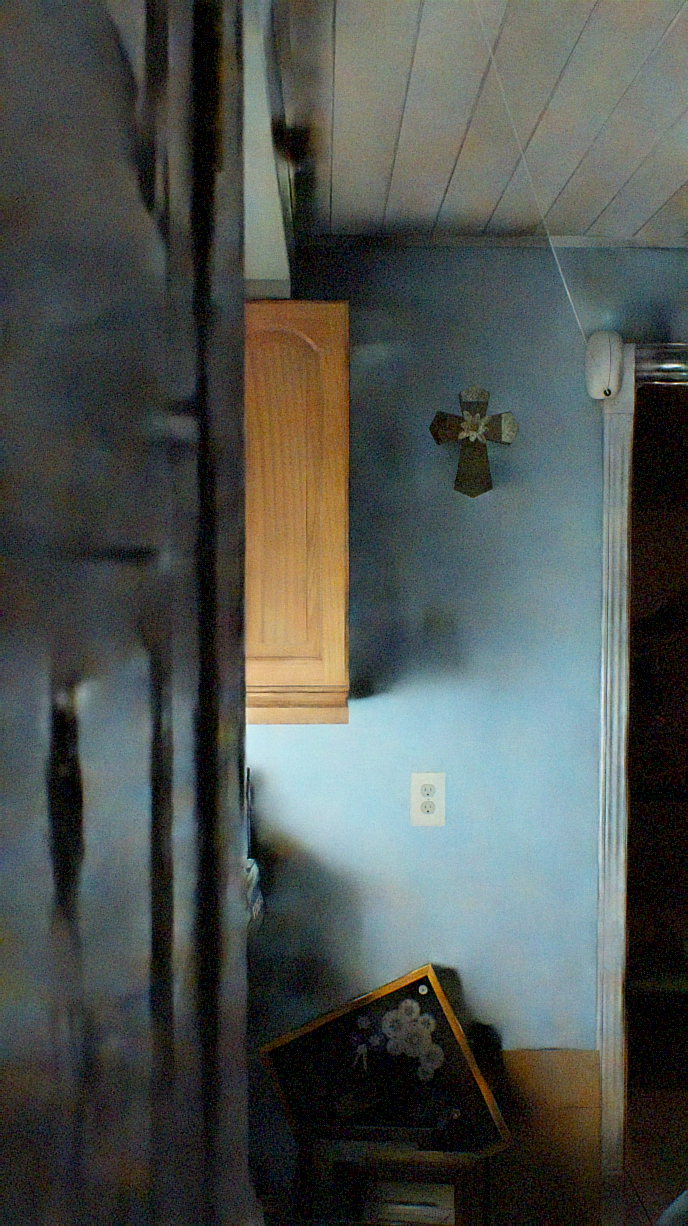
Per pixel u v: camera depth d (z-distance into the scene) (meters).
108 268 0.344
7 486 0.234
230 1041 0.638
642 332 2.607
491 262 2.593
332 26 1.552
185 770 0.535
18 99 0.242
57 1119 0.309
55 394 0.276
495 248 2.592
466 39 1.588
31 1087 0.254
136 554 0.445
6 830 0.234
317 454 2.292
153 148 0.467
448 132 1.941
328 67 1.678
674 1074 3.552
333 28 1.561
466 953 2.673
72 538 0.306
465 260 2.592
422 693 2.640
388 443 2.610
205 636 0.606
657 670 4.496
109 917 0.360
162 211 0.472
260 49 1.236
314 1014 2.673
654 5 1.487
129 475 0.382
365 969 2.670
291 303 2.267
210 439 0.601
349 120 1.885
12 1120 0.239
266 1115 2.683
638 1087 3.465
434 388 2.605
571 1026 2.686
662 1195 2.884
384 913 2.664
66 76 0.288
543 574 2.631
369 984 2.672
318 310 2.268
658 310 2.606
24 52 0.247
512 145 2.001
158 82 0.468
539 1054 2.667
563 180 2.189
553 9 1.499
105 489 0.340
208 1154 0.621
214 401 0.600
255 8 1.142
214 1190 0.622
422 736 2.645
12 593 0.239
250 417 2.277
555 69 1.685
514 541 2.626
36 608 0.259
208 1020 0.617
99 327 0.330
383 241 2.580
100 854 0.345
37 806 0.260
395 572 2.625
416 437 2.610
